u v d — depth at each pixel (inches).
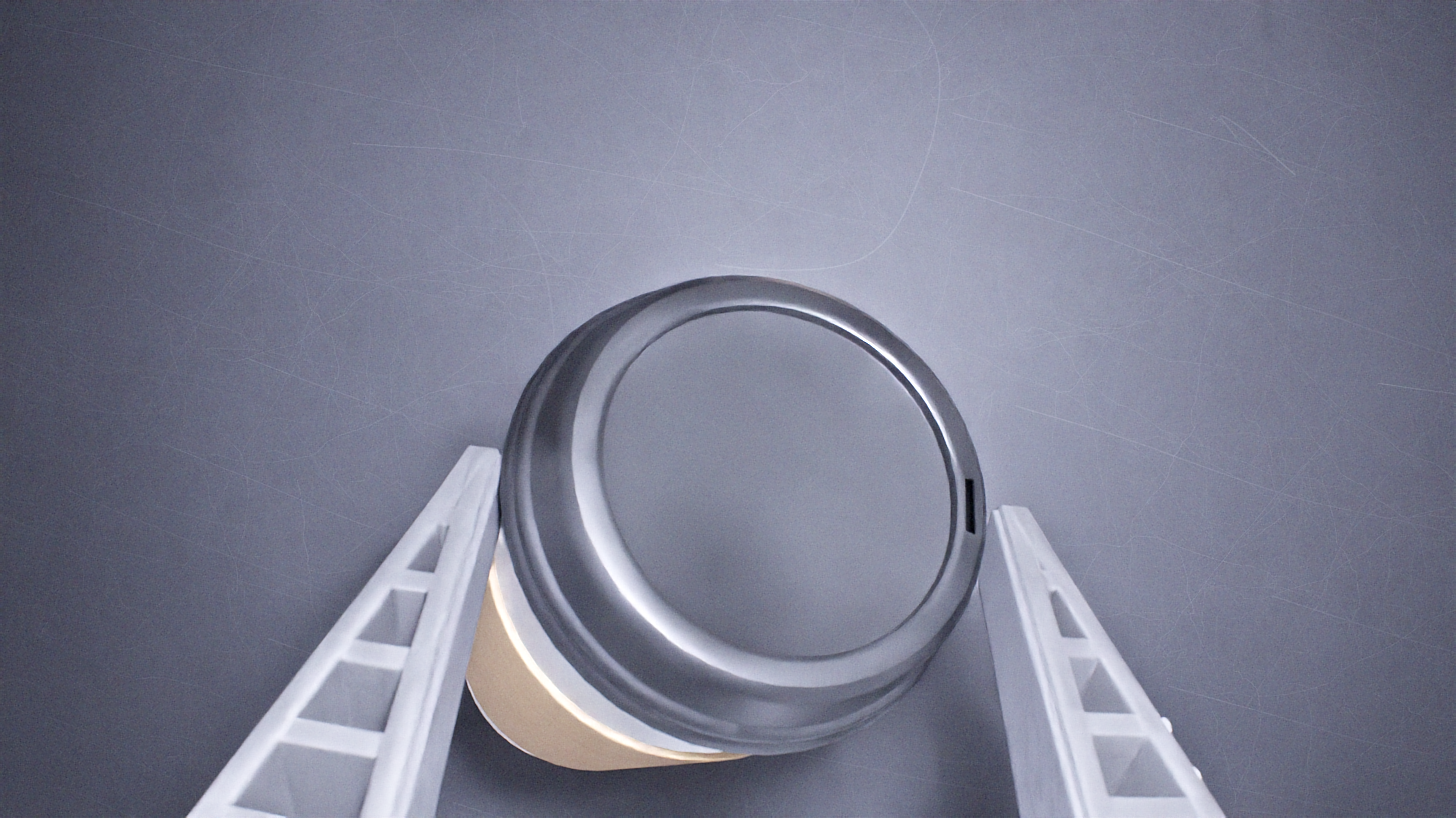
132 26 16.68
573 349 6.18
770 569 5.81
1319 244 16.08
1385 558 16.19
